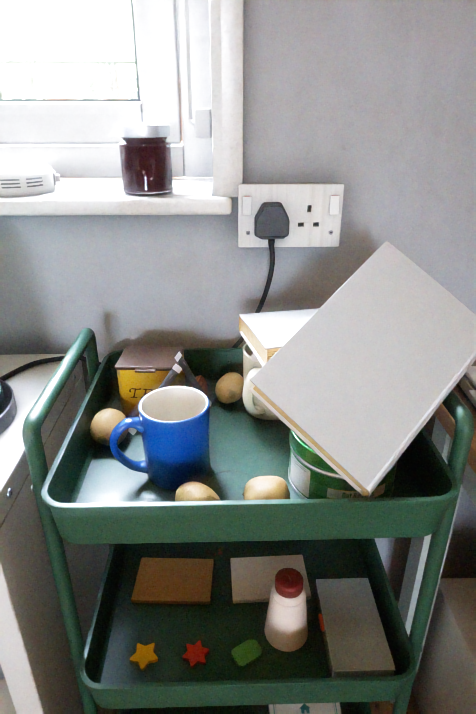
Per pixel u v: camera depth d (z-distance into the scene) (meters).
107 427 0.637
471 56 0.674
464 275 0.806
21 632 0.575
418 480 0.590
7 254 0.772
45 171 0.748
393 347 0.533
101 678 0.665
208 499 0.508
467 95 0.694
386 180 0.740
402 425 0.506
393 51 0.669
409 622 0.936
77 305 0.811
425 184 0.744
